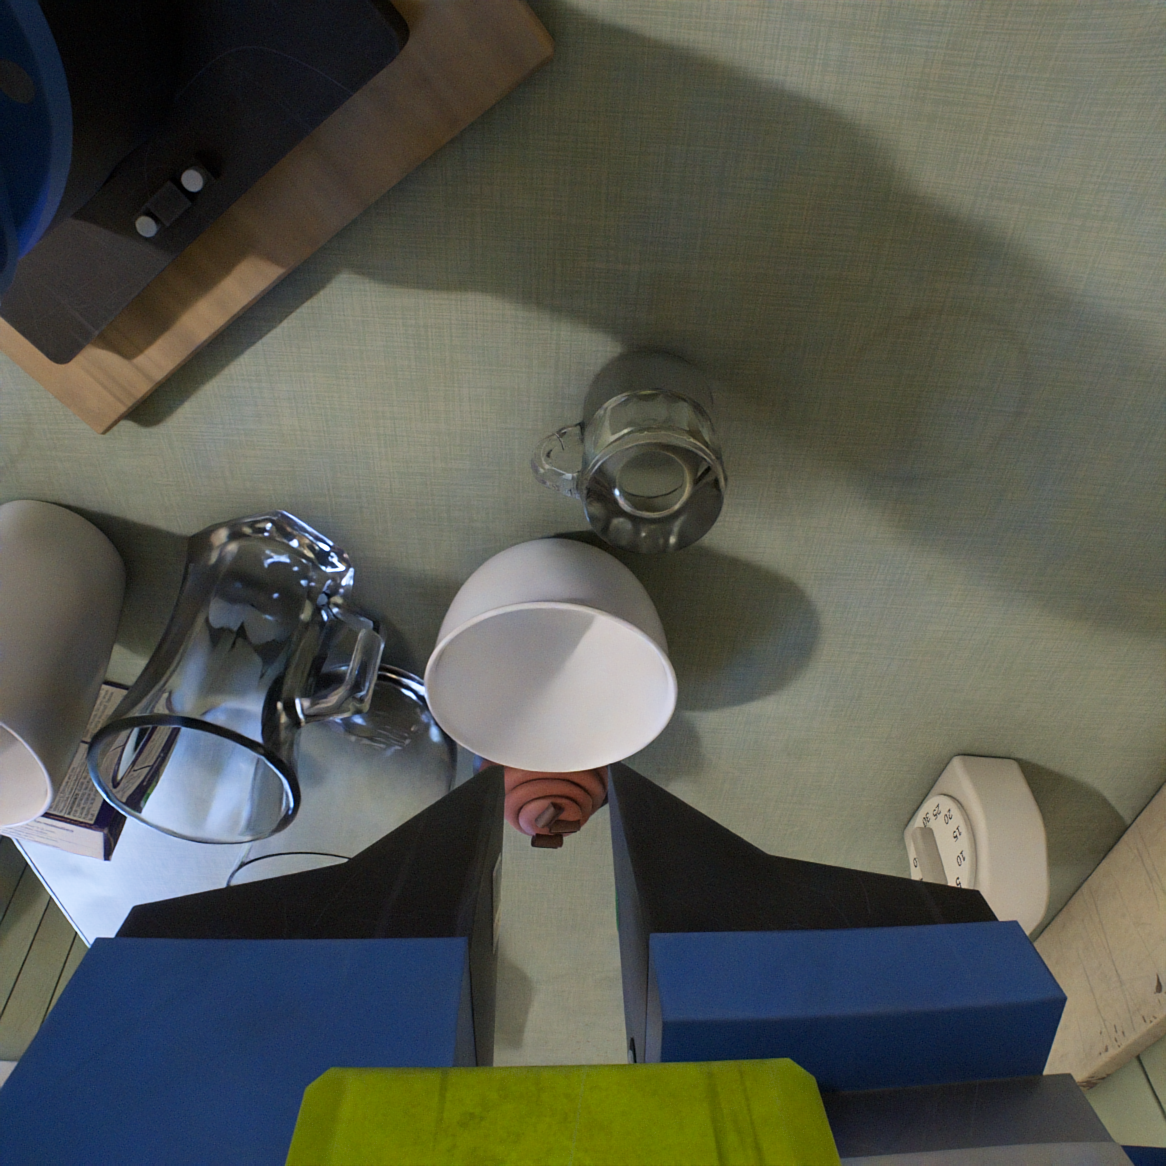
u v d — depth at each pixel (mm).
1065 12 218
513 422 306
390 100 225
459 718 331
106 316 251
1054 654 378
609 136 243
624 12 222
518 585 292
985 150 241
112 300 248
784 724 413
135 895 538
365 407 303
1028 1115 78
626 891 115
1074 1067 494
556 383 296
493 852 122
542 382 295
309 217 247
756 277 270
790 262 266
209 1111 69
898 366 289
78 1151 65
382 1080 58
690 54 228
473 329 283
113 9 170
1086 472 314
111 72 171
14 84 150
